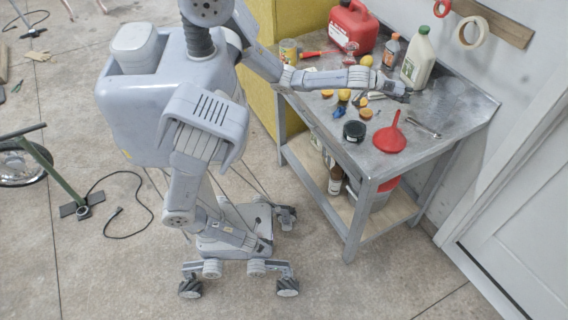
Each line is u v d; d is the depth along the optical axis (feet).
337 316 5.461
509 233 5.137
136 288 5.836
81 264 6.138
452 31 4.183
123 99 2.630
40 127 5.371
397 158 3.813
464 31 4.038
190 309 5.593
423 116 4.220
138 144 2.995
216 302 5.649
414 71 4.352
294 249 6.192
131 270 6.038
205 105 2.393
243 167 7.419
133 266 6.082
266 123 7.691
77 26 11.339
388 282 5.776
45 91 9.248
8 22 11.588
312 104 4.418
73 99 9.011
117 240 6.411
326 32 5.486
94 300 5.735
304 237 6.335
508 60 3.705
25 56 10.238
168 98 2.635
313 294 5.684
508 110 3.929
